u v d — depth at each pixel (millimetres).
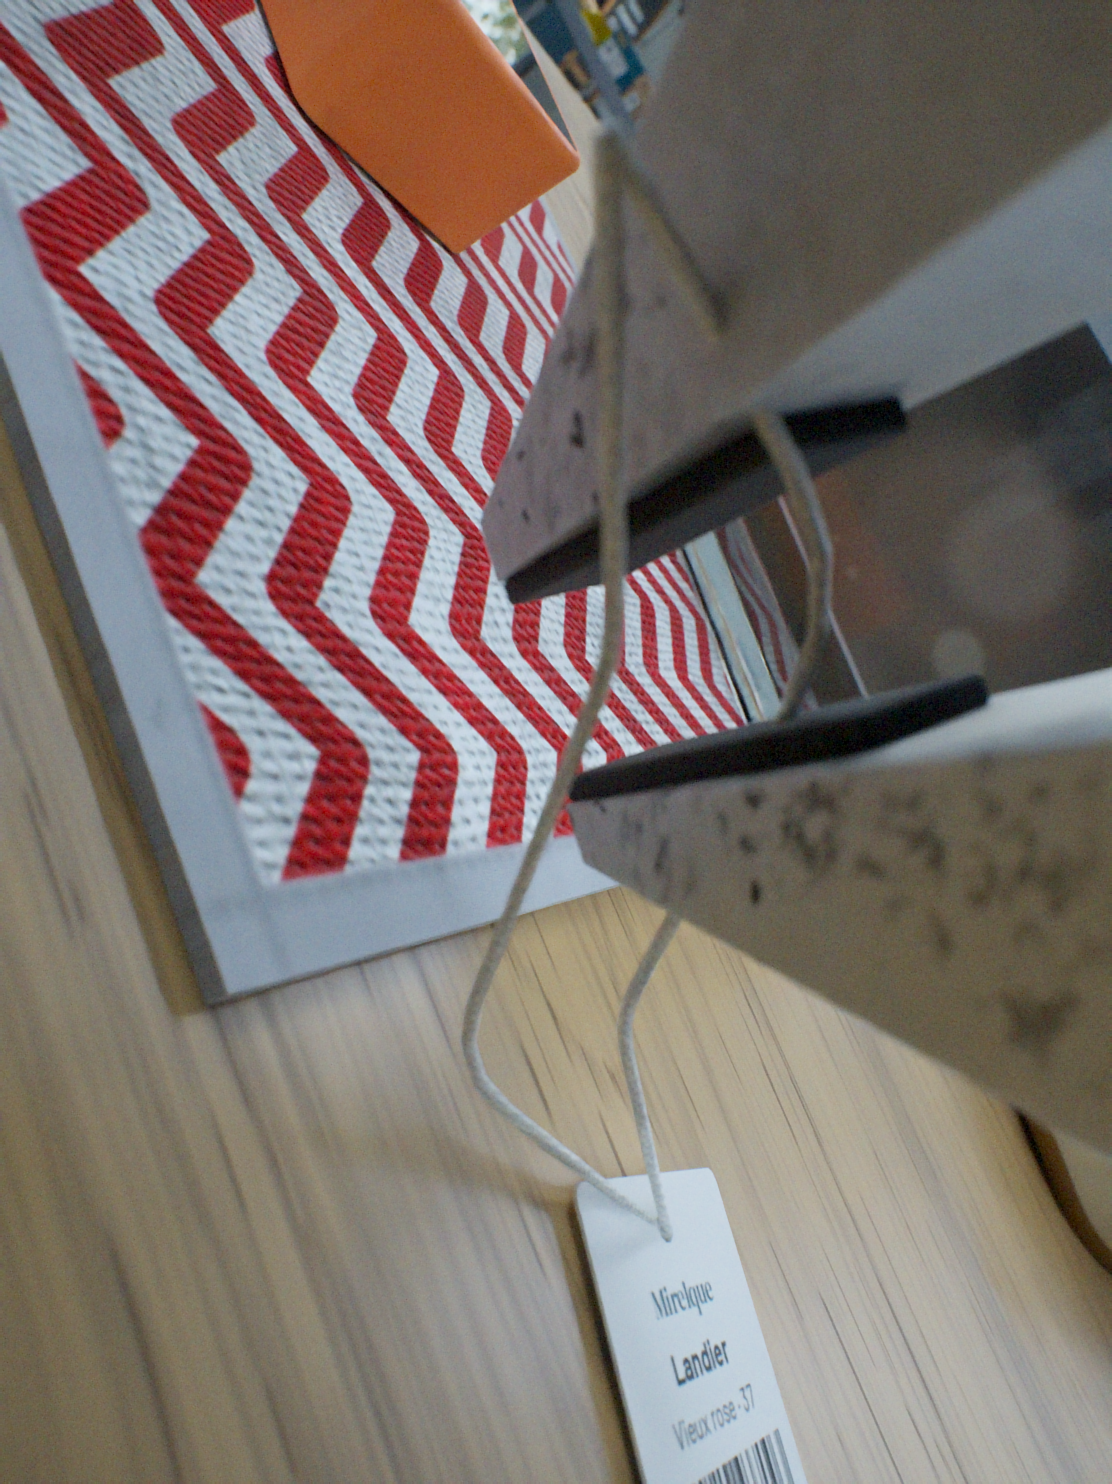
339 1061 83
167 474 94
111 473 87
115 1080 66
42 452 82
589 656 163
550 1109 104
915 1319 161
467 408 166
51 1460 54
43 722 73
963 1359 170
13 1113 60
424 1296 79
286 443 114
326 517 114
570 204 338
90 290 96
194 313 110
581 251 319
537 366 211
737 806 60
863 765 51
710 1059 140
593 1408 90
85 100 111
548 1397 86
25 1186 58
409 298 166
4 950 63
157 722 79
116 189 108
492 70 163
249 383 113
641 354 56
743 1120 141
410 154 172
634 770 74
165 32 134
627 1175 111
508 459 74
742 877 62
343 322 141
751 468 57
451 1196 87
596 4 6203
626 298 56
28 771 71
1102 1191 278
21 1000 63
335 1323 72
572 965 120
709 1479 96
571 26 3357
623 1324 96
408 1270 79
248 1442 63
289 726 92
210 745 83
